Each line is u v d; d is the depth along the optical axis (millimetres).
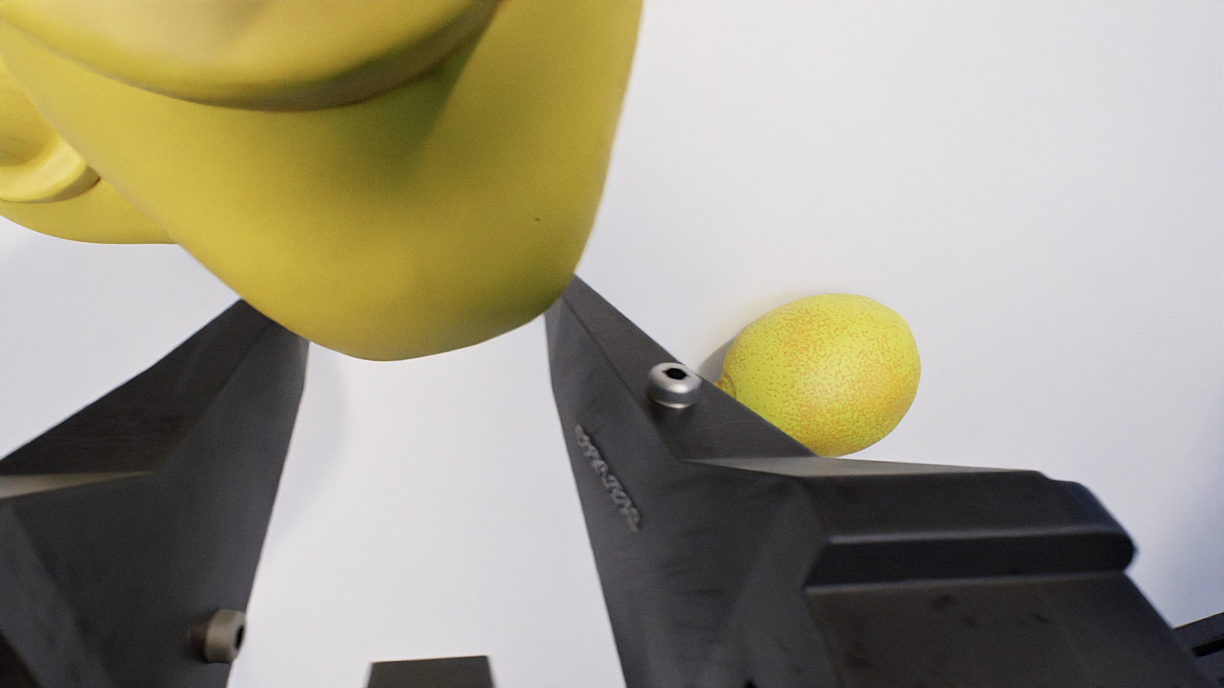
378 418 363
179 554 77
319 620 377
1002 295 384
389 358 88
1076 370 395
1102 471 406
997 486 58
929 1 357
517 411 369
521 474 375
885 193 370
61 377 346
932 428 392
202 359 89
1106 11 366
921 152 368
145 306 345
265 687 380
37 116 164
